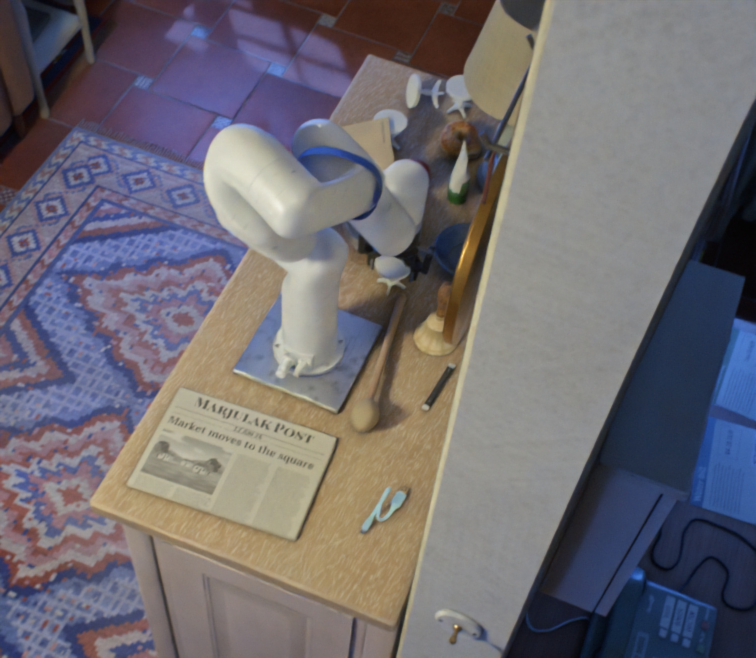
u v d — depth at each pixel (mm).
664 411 1274
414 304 2033
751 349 2331
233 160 1418
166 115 3667
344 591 1702
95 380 3049
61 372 3056
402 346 1976
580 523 1360
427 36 3998
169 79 3766
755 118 719
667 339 1334
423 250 1934
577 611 1967
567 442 1070
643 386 1292
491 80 1923
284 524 1750
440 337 1951
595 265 866
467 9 4100
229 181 1441
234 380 1908
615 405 998
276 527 1746
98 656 2618
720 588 2015
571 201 823
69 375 3053
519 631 1938
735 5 658
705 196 773
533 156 803
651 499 1260
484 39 1923
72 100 3671
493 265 911
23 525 2791
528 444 1099
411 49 3952
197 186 3491
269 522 1750
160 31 3900
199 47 3870
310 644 1949
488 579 1365
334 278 1728
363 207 1491
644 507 1278
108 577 2728
